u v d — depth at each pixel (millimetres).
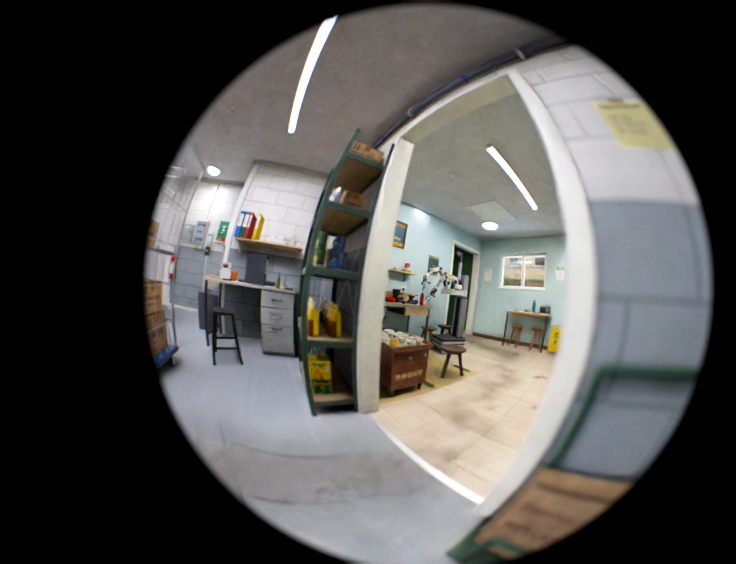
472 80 551
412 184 2436
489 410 1176
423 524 202
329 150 1502
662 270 117
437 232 3619
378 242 1046
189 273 896
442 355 2695
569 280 305
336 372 1291
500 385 1659
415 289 3320
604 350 218
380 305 1077
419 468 557
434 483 452
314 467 374
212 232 1205
